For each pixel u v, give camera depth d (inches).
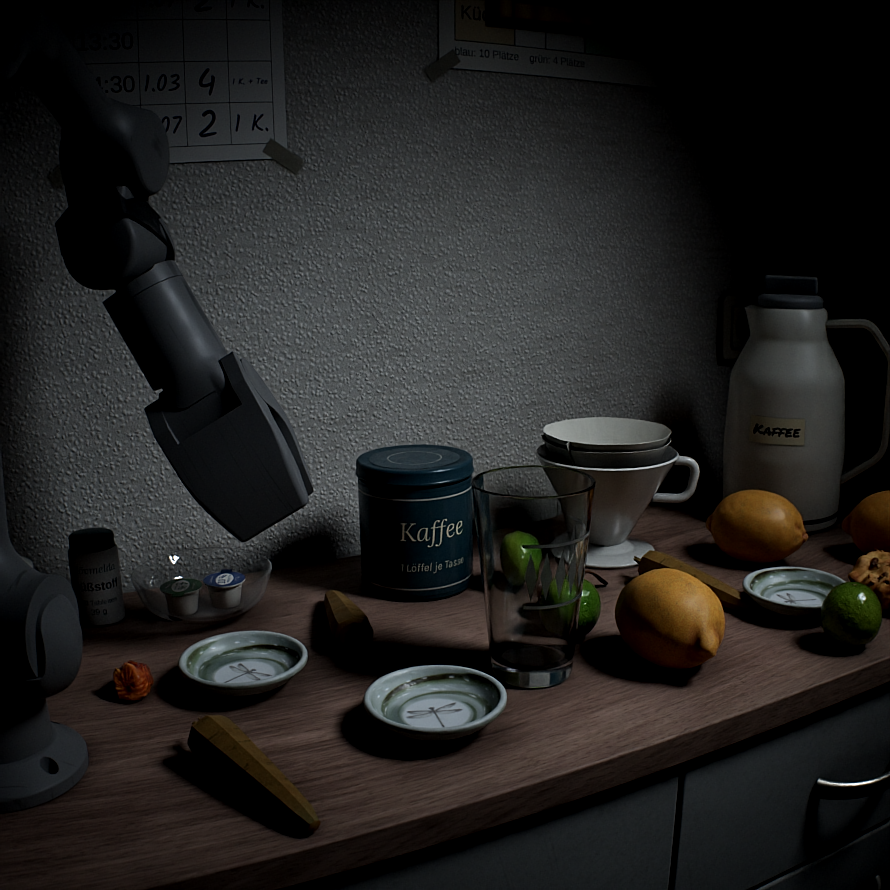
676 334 46.13
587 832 24.62
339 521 39.88
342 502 39.79
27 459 33.74
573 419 40.52
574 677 28.61
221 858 20.01
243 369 28.80
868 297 52.08
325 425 38.86
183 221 34.85
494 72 39.41
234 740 22.93
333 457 39.26
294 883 20.53
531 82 40.27
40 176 32.20
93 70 32.27
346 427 39.29
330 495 39.49
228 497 28.57
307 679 28.68
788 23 45.76
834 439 40.26
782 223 48.12
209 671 28.31
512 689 27.95
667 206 44.60
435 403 40.93
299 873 20.54
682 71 43.70
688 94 44.07
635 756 24.48
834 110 48.60
